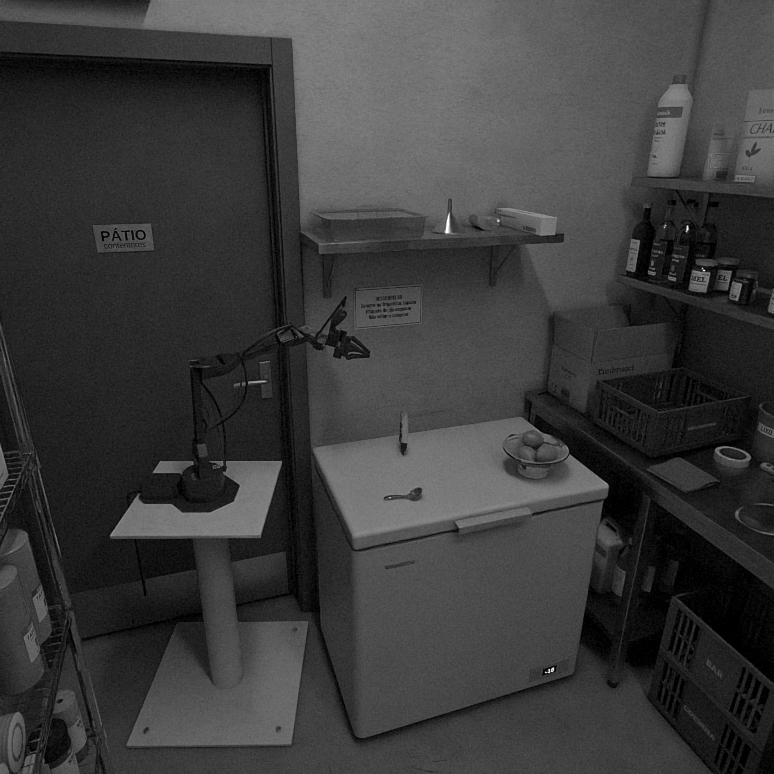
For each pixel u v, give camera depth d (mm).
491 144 2038
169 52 1635
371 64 1824
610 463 2010
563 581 1963
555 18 1954
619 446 1996
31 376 1933
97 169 1784
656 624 2157
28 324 1875
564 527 1872
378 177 1954
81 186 1787
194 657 2260
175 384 2095
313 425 2206
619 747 1947
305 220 1928
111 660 2261
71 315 1906
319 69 1782
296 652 2286
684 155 2280
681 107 1992
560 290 2344
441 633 1865
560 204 2207
